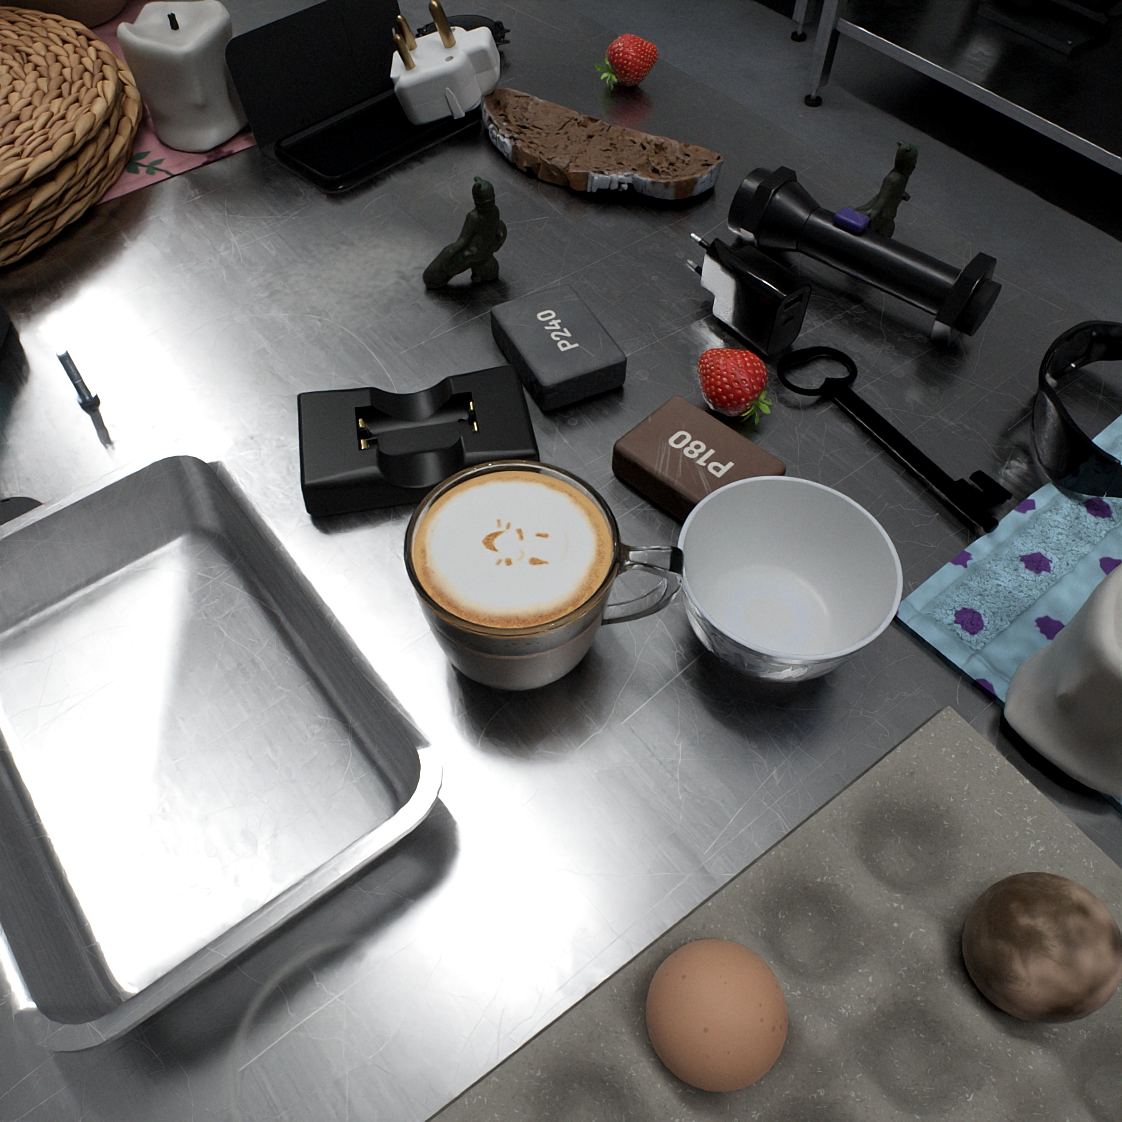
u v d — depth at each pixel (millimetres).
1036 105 1890
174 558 415
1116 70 1991
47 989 278
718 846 341
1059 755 347
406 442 447
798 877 314
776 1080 276
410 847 340
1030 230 1994
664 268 543
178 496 408
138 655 386
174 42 567
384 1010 307
